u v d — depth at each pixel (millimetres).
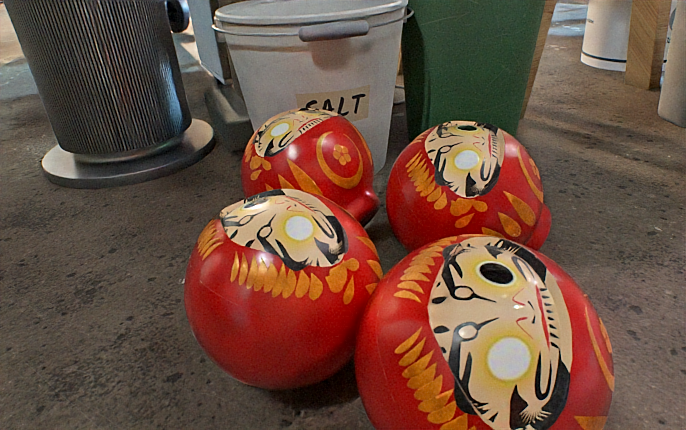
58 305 542
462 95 760
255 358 339
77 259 622
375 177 778
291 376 350
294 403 406
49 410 416
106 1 717
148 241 650
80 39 724
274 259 333
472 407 249
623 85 1122
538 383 252
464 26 701
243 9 780
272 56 633
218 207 723
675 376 405
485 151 462
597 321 283
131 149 824
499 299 269
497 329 259
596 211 644
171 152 876
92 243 655
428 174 463
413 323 275
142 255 621
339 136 544
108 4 720
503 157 456
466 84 749
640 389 396
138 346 477
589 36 1281
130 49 762
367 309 322
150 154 863
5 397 432
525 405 251
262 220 358
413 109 835
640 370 413
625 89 1095
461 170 455
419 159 477
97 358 467
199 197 756
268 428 387
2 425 406
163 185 803
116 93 774
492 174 453
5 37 2523
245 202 418
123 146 826
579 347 259
